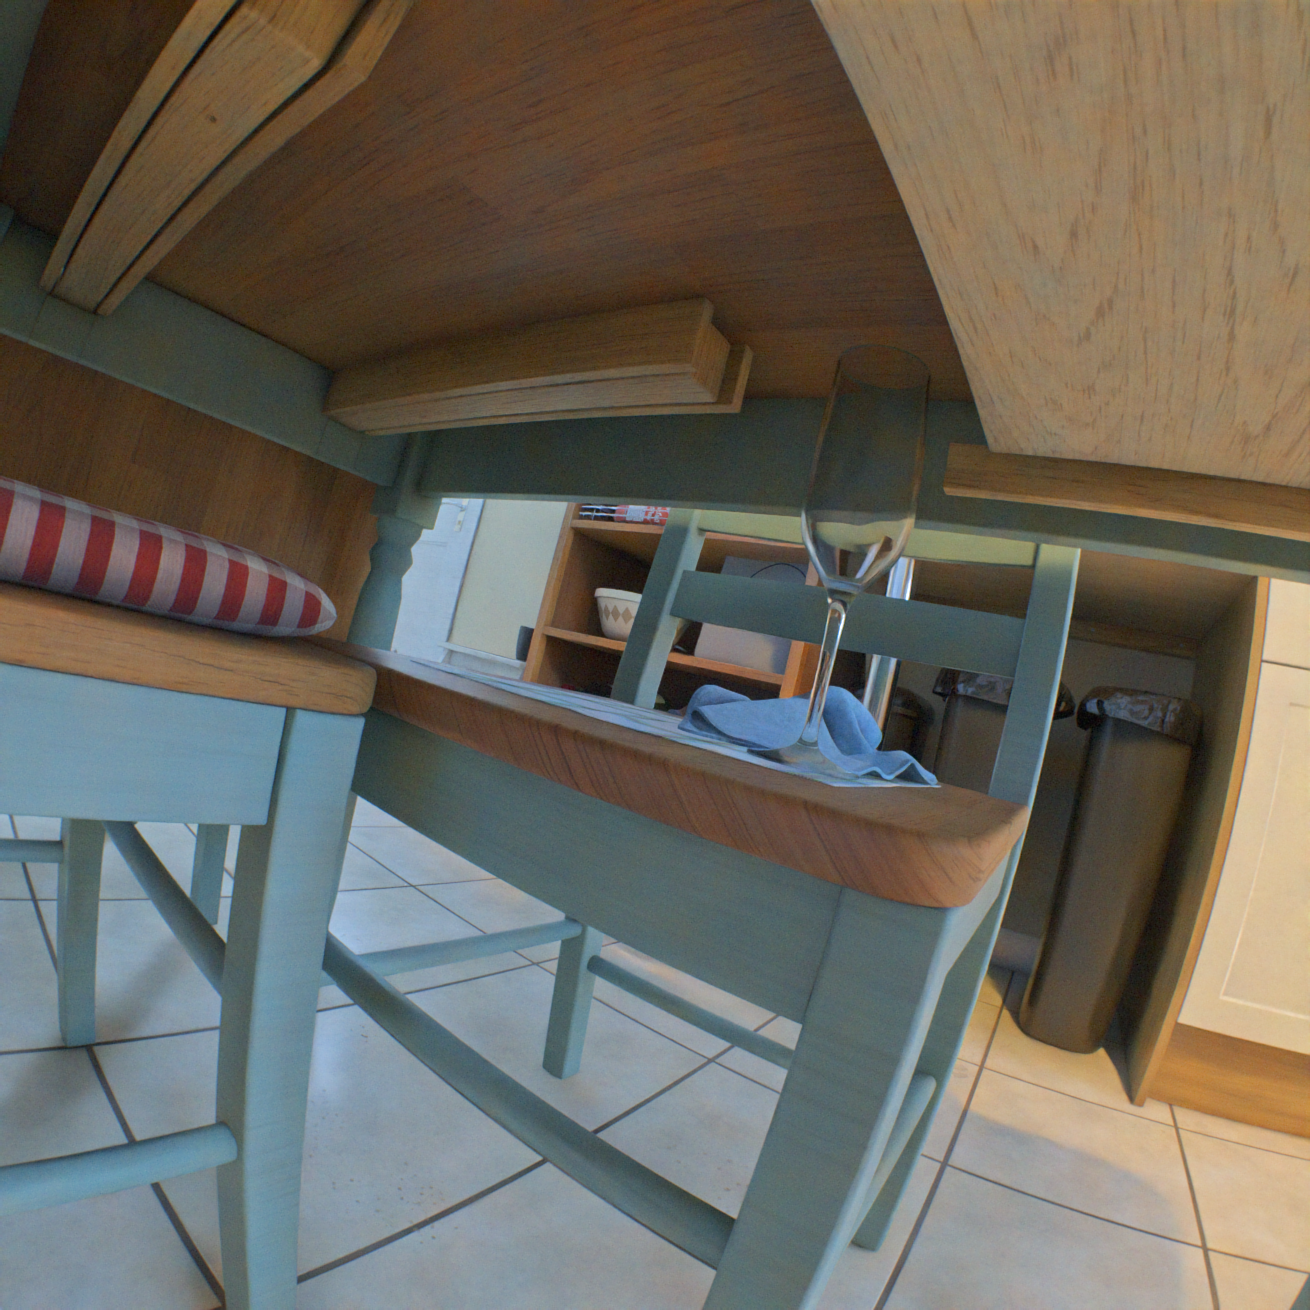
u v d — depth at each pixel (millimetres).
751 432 545
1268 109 108
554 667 1903
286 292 499
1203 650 1286
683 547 732
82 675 185
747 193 305
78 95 245
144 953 667
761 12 194
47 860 448
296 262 446
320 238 408
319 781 272
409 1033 305
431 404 590
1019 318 241
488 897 1271
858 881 189
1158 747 1030
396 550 781
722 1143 658
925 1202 591
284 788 258
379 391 610
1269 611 856
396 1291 361
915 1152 496
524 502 2662
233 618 256
